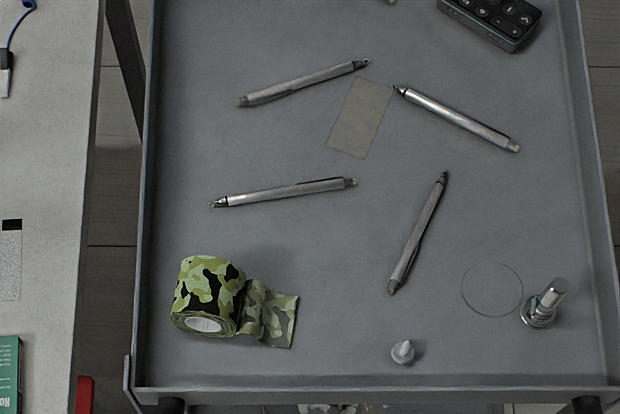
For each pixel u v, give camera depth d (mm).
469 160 705
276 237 681
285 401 630
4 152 713
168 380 642
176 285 627
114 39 1050
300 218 686
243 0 753
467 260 676
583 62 695
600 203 659
